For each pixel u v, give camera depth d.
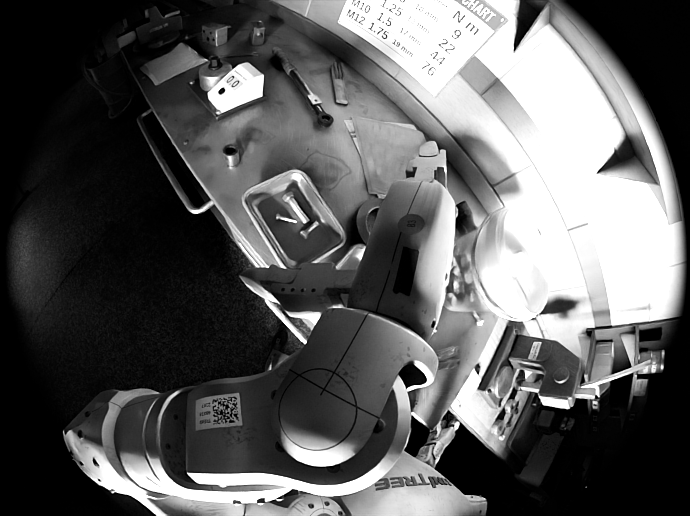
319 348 0.072
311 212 0.374
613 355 0.391
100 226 0.844
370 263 0.093
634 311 0.299
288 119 0.415
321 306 0.118
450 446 1.339
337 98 0.463
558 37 0.158
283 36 0.489
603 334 0.421
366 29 0.421
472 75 0.366
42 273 0.576
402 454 0.259
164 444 0.056
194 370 0.932
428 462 0.391
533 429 0.648
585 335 0.492
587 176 0.304
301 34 0.519
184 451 0.064
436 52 0.372
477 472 1.373
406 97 0.516
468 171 0.548
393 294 0.083
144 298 0.906
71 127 0.734
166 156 1.085
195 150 0.332
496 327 0.641
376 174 0.455
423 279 0.082
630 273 0.289
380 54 0.472
